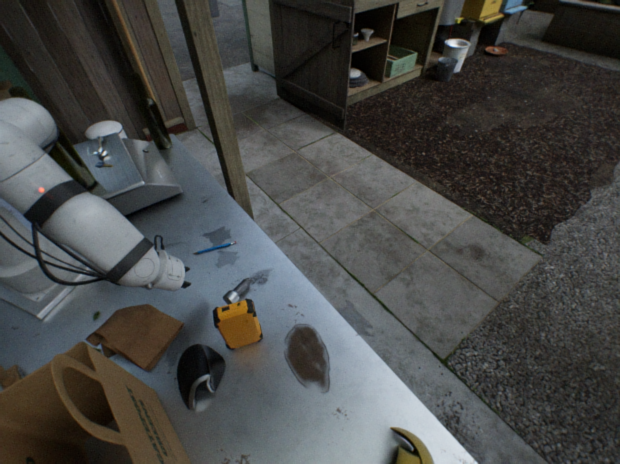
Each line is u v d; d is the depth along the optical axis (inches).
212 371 22.15
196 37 42.90
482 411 50.90
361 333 60.32
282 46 111.93
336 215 82.49
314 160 99.70
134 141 39.87
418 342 58.88
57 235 16.21
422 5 113.06
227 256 30.38
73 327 25.67
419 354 57.36
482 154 99.69
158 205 35.62
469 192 87.68
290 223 80.86
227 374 22.89
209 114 52.42
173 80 100.37
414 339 59.29
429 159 98.79
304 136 109.64
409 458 17.48
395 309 63.61
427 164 97.02
